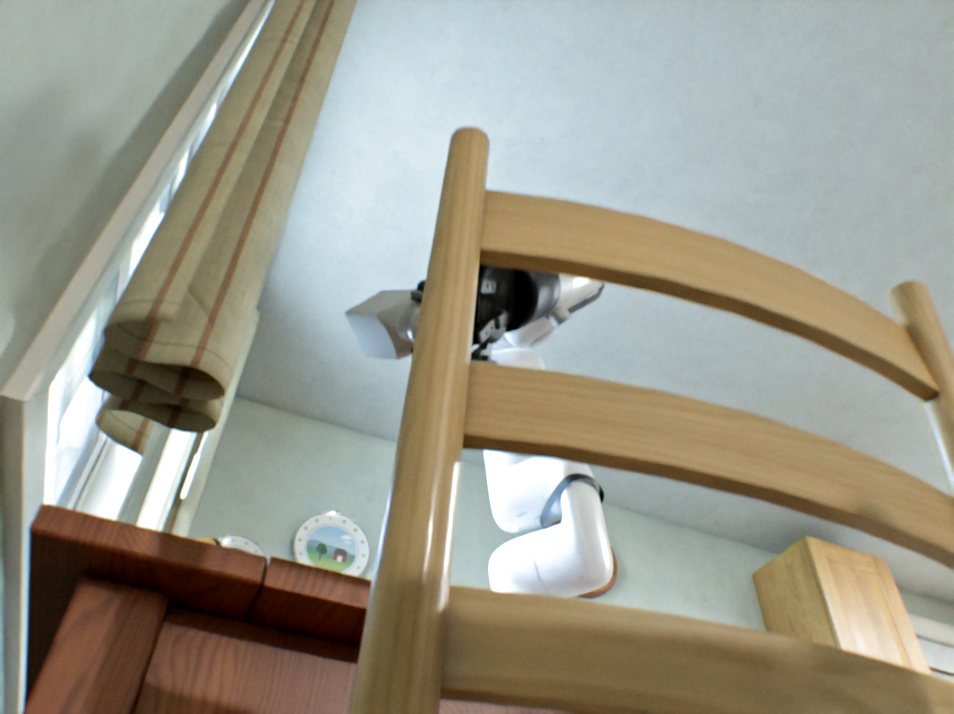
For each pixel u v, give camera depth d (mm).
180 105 978
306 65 1119
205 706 535
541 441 384
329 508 2542
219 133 874
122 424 773
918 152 1947
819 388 2551
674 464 392
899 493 449
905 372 511
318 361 2556
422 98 1899
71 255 711
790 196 2051
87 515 532
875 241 2140
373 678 295
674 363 2498
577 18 1752
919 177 1996
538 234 472
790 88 1846
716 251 506
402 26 1780
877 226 2105
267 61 1017
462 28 1778
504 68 1839
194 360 686
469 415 390
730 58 1802
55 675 494
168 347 692
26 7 453
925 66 1796
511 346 1072
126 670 513
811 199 2055
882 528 423
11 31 443
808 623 2749
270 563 561
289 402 2705
